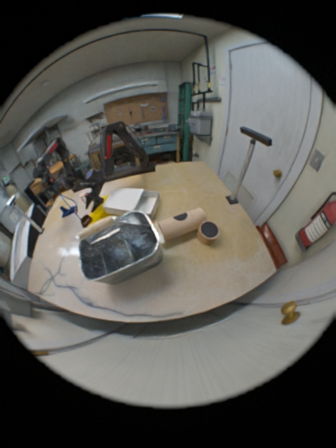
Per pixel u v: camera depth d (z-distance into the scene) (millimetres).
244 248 389
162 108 1548
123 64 612
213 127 1076
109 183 754
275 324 95
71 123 1184
